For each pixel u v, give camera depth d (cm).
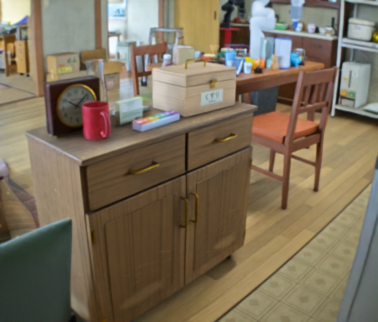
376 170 52.2
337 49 403.0
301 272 172.4
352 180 264.1
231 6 600.3
